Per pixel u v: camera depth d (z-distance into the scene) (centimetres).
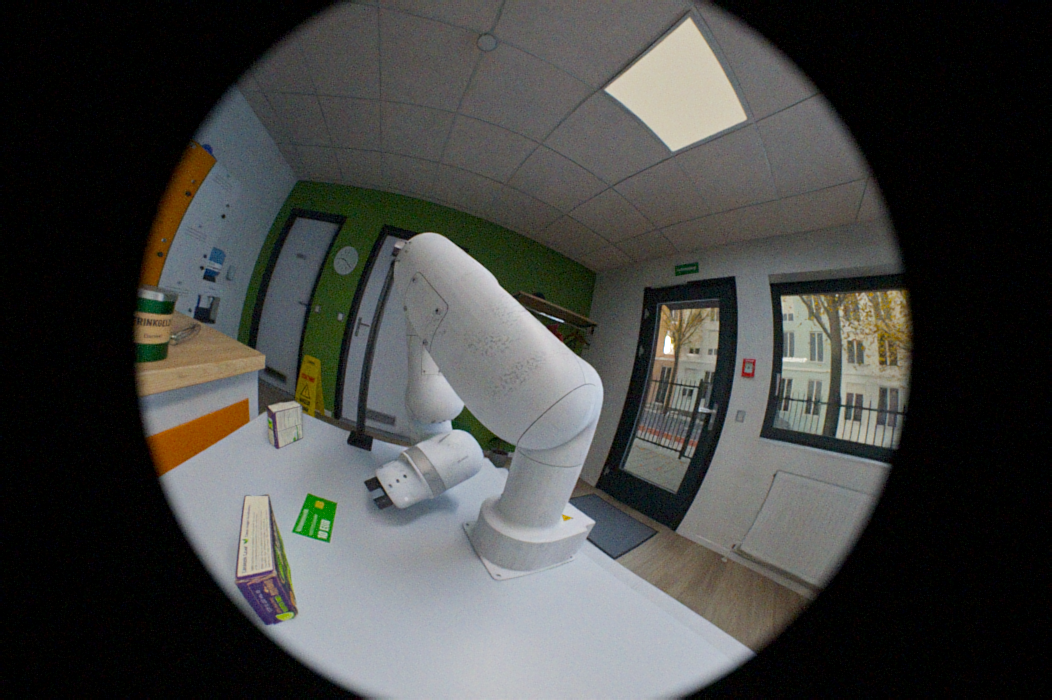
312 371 140.0
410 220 199.7
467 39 28.7
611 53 29.3
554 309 246.8
